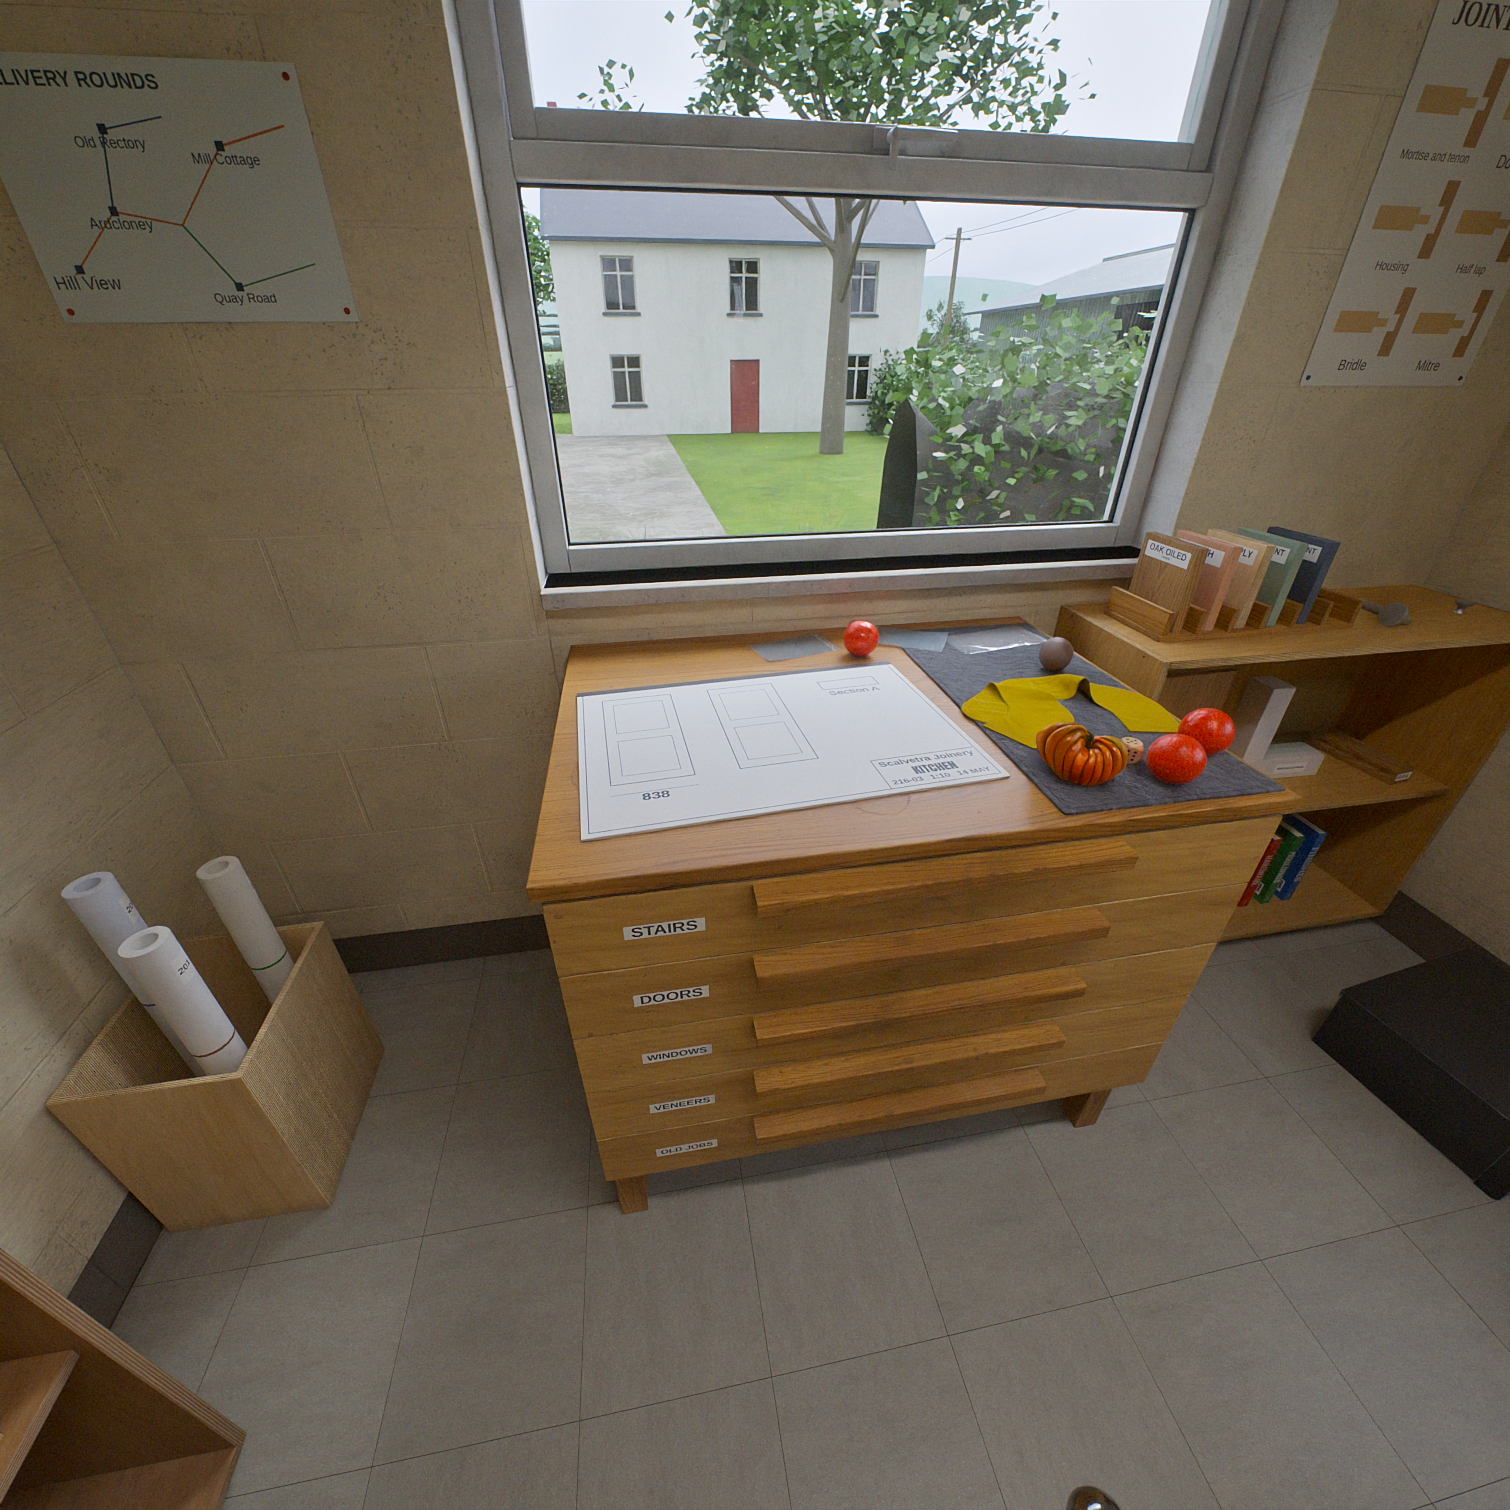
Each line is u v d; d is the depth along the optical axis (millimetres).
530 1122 1369
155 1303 1099
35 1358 691
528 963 1735
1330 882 1879
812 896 766
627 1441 958
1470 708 1537
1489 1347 1040
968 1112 1152
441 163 950
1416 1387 1000
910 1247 1172
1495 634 1339
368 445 1115
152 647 1219
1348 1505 896
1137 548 1560
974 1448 950
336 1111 1281
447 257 1006
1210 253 1287
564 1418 980
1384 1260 1146
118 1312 1090
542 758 1480
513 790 1509
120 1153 1056
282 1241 1180
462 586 1260
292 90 884
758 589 1333
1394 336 1315
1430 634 1339
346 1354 1043
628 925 783
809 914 827
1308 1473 923
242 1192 1162
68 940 1065
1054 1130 1351
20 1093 963
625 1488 917
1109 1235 1186
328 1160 1236
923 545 1496
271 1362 1034
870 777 908
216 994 1336
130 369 1008
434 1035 1548
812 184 1127
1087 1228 1196
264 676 1282
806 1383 1014
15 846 991
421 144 936
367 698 1340
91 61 838
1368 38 1058
